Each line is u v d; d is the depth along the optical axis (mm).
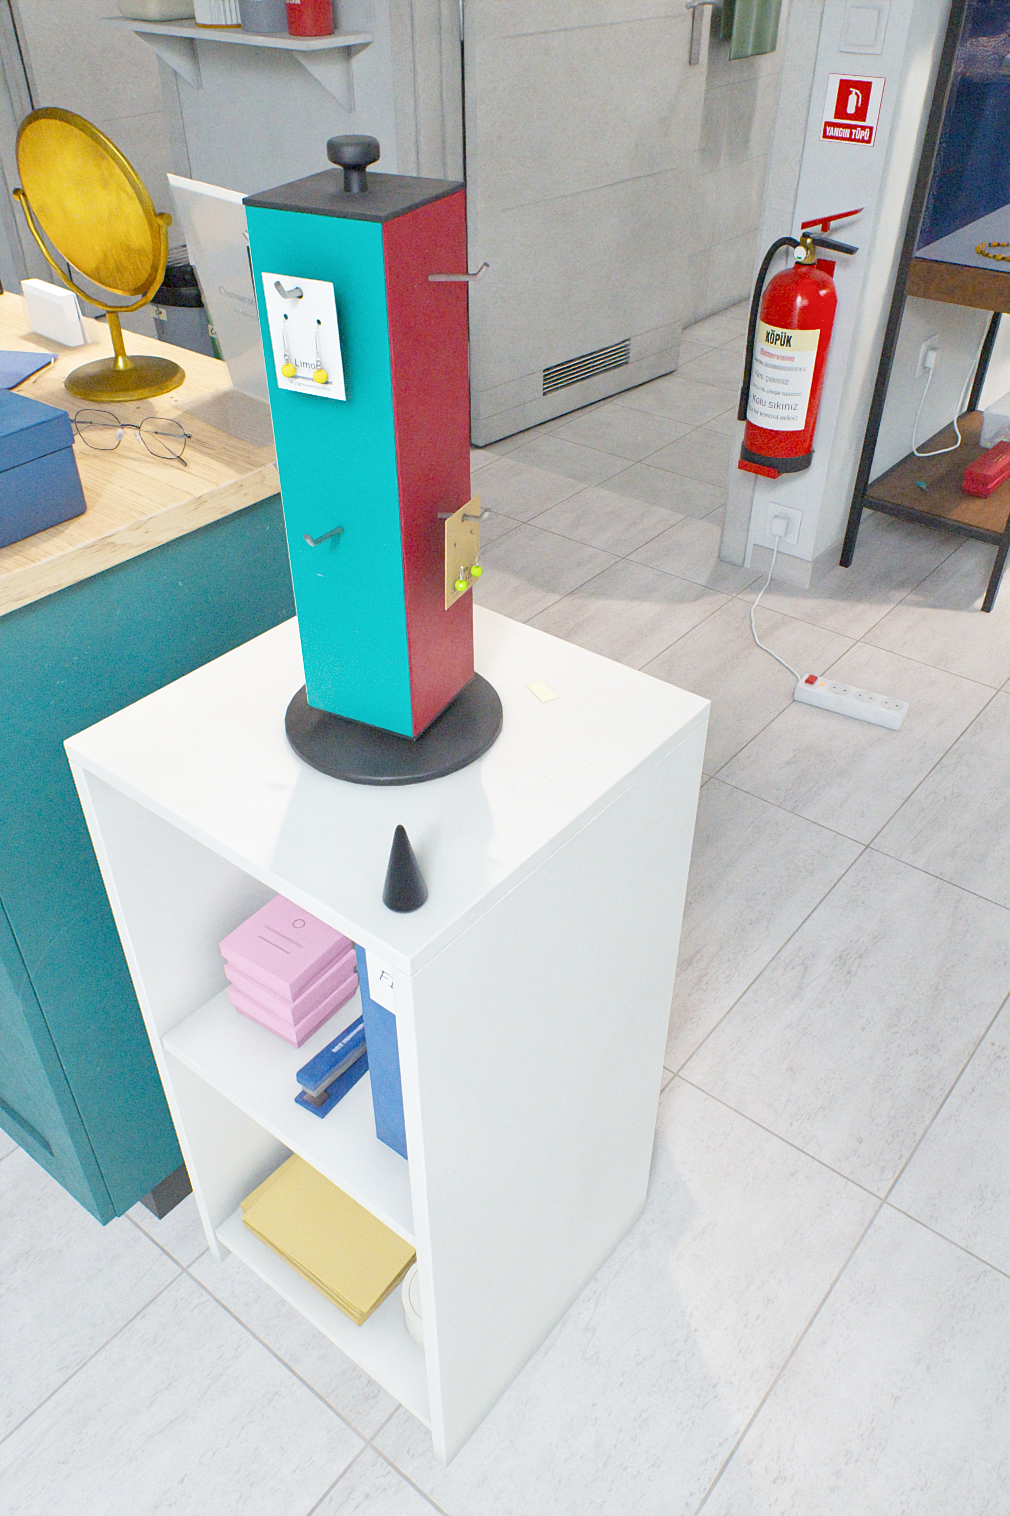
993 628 2572
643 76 3191
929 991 1747
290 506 818
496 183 2987
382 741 917
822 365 2331
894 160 2207
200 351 3371
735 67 3855
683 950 1814
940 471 2792
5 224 4062
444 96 2800
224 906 1154
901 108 2146
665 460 3305
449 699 928
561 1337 1340
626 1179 1342
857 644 2522
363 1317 1280
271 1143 1396
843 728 2278
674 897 1101
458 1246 1014
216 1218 1365
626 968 1073
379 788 891
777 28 3816
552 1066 1023
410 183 731
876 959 1798
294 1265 1324
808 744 2237
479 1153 970
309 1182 1371
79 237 1178
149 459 1089
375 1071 997
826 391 2460
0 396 974
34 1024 1146
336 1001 1165
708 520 3002
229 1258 1417
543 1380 1302
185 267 3438
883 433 2727
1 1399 1290
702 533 2944
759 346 2339
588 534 2943
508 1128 999
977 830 2036
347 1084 1103
